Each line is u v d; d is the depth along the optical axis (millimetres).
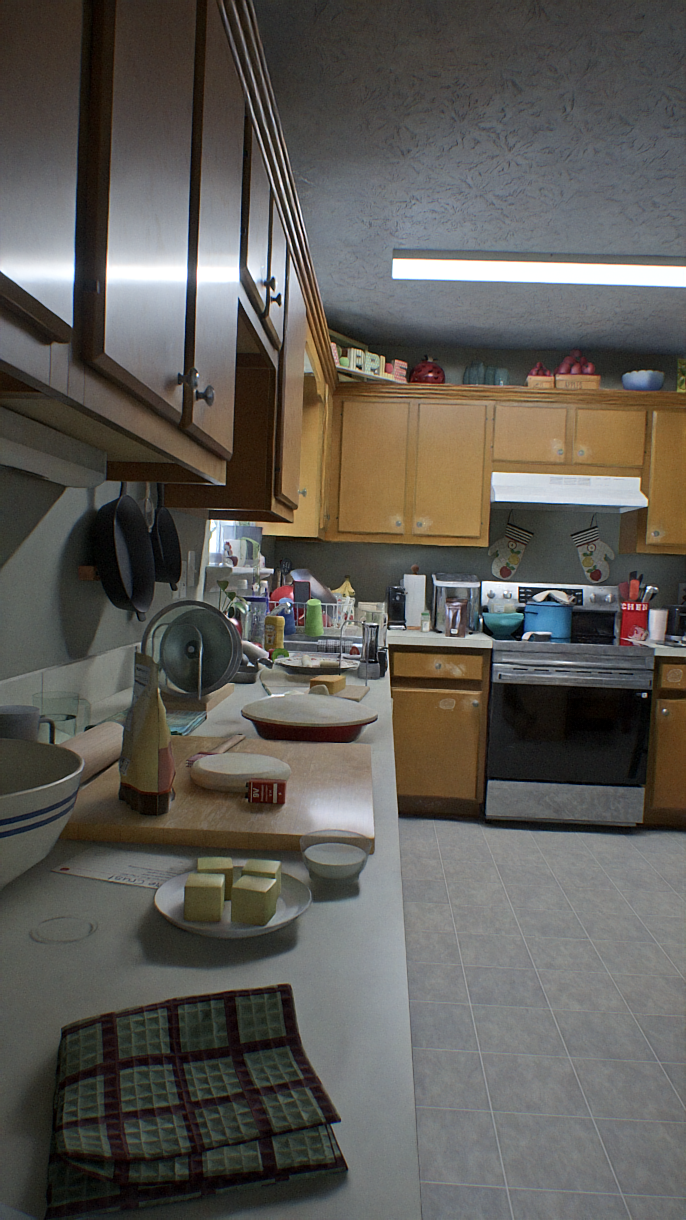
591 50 1841
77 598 1607
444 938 2635
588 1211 1491
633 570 4376
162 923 656
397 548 4439
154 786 876
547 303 3592
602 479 4043
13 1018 508
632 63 1881
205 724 1497
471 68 1932
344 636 3642
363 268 3270
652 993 2319
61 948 605
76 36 695
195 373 1089
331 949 623
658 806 3812
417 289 3488
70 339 768
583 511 4366
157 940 626
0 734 1095
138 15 854
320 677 1897
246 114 1567
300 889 706
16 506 1321
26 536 1364
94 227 789
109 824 842
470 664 3821
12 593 1321
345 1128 420
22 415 1084
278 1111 418
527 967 2455
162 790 881
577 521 4377
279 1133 402
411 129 2218
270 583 4189
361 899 722
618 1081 1897
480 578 4424
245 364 2145
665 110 2065
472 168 2420
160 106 950
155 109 932
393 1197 373
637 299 3485
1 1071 454
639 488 4036
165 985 558
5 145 581
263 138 1689
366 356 3896
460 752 3848
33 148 626
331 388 3974
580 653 3763
